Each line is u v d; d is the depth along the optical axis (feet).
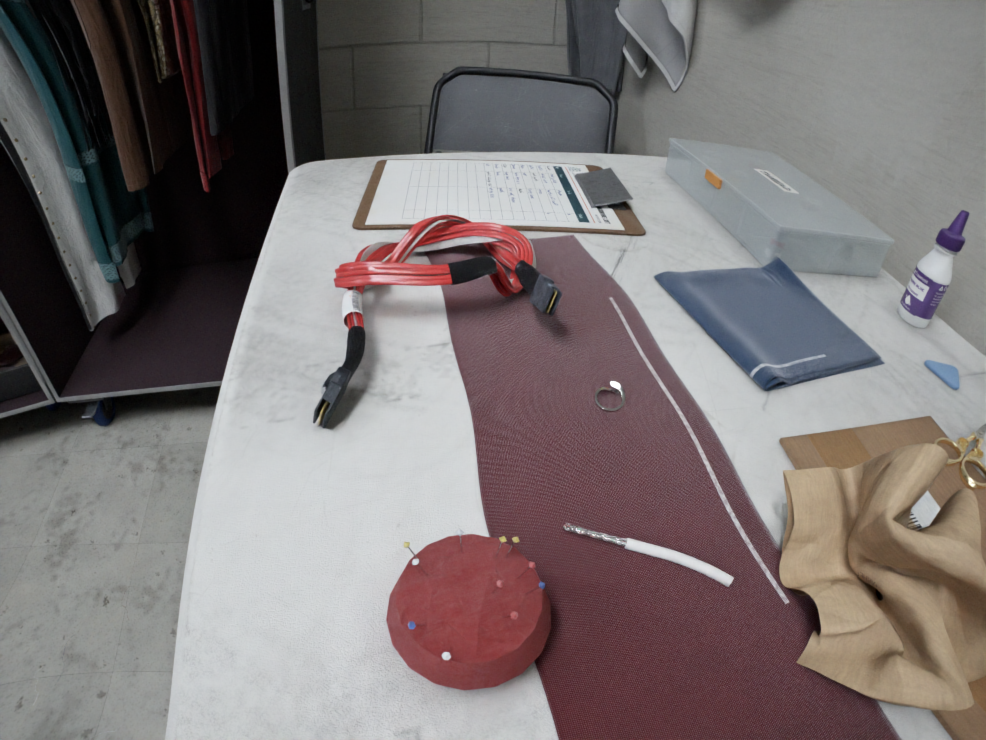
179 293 4.928
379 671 0.724
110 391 3.797
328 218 1.873
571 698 0.703
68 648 2.664
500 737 0.657
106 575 3.101
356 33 4.399
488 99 4.050
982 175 1.519
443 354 1.301
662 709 0.686
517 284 1.492
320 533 0.904
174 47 2.979
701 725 0.662
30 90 2.759
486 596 0.689
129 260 4.329
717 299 1.552
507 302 1.486
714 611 0.813
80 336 4.109
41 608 2.830
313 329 1.355
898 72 1.761
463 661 0.636
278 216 1.886
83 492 3.606
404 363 1.269
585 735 0.658
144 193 4.132
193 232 5.113
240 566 0.835
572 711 0.687
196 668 0.684
